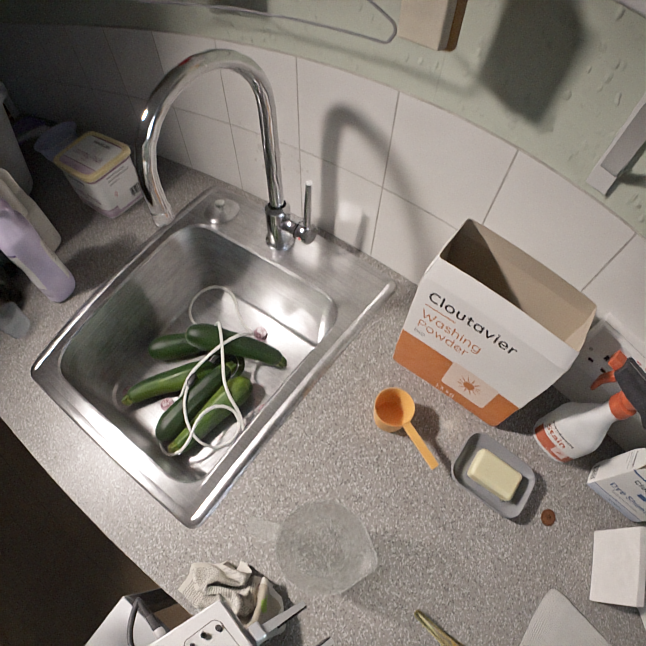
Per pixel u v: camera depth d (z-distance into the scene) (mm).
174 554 514
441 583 513
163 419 673
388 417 550
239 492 530
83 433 542
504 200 359
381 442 545
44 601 1344
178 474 600
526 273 379
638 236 281
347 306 580
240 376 694
